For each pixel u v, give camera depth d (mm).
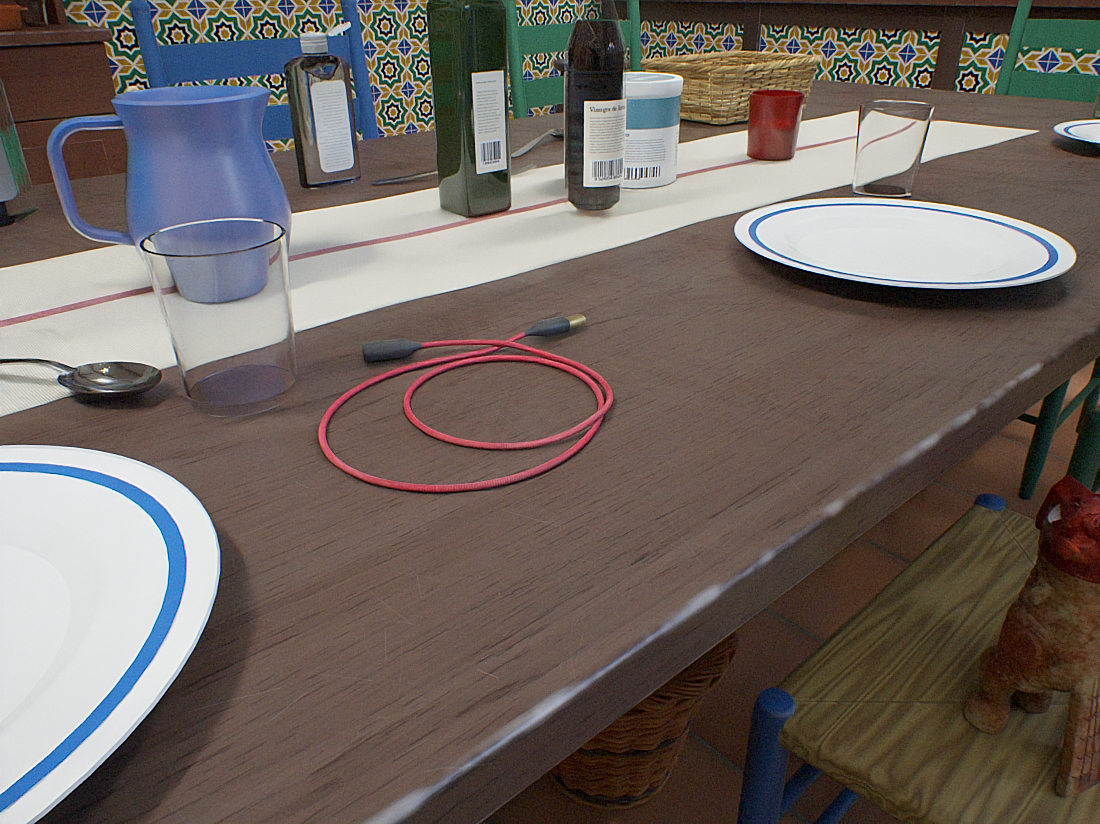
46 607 309
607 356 521
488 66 771
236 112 580
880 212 771
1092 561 529
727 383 485
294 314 589
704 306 599
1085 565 532
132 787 245
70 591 315
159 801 241
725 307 597
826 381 487
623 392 476
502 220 815
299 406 464
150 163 576
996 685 610
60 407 465
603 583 326
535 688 278
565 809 1083
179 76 1329
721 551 343
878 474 397
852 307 595
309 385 488
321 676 284
